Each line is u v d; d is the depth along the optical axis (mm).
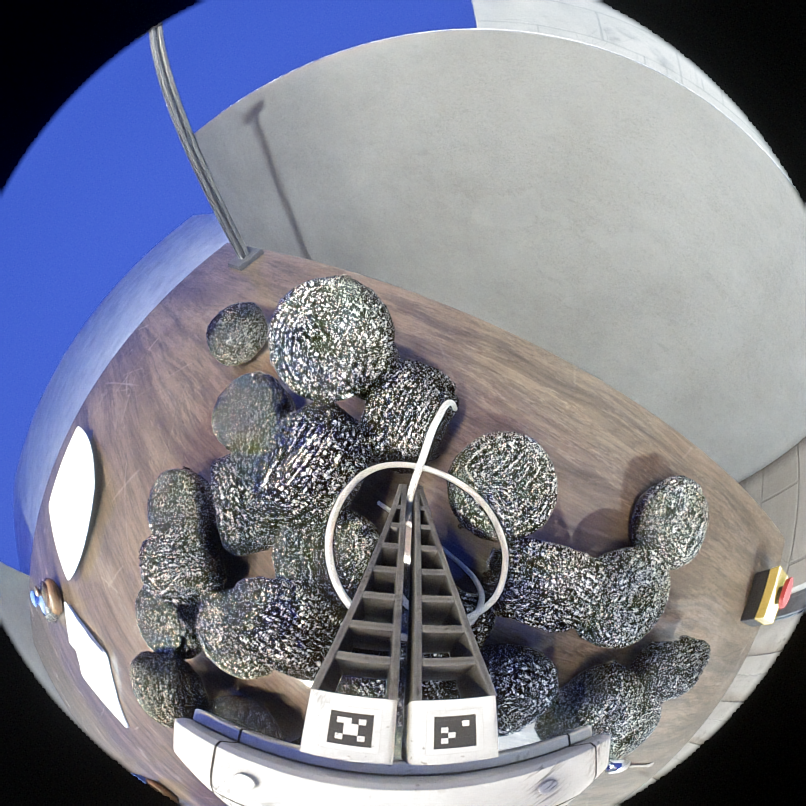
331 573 119
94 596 183
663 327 480
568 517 204
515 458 188
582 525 198
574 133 292
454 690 119
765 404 290
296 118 550
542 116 299
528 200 494
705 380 455
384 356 175
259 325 311
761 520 121
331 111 496
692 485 151
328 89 423
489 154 447
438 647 78
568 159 352
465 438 251
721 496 166
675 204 257
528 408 256
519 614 123
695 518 138
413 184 628
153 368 370
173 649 131
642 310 499
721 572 125
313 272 406
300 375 176
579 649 145
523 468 185
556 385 263
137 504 255
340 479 149
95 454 307
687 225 267
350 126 530
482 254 705
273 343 172
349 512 207
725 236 201
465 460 195
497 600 134
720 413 456
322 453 149
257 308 313
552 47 128
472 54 226
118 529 239
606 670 105
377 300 175
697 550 122
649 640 126
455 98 352
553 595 116
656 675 73
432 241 770
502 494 180
